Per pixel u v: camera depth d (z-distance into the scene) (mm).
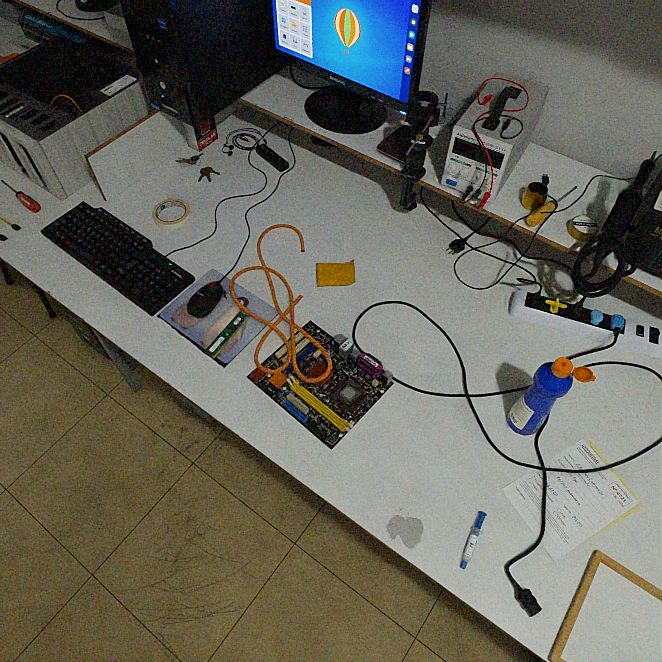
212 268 1293
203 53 1248
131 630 1529
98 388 1980
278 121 1633
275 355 1148
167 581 1605
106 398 1956
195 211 1406
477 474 1003
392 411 1077
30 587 1591
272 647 1507
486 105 1159
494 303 1234
